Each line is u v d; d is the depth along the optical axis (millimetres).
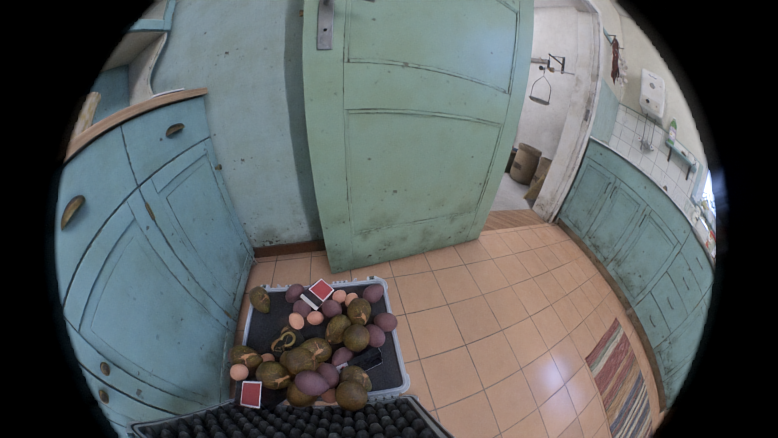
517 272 967
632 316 575
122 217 146
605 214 856
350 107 477
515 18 318
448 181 787
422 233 936
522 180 1949
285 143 641
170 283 302
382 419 283
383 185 699
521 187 1917
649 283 448
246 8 222
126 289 145
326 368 397
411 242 951
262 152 634
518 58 452
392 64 422
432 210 867
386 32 350
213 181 540
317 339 479
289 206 825
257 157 640
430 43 396
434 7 303
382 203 751
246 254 796
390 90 475
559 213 1314
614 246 792
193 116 351
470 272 964
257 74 432
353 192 676
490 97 564
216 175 549
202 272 450
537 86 1505
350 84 431
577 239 1182
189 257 394
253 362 381
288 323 535
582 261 1043
